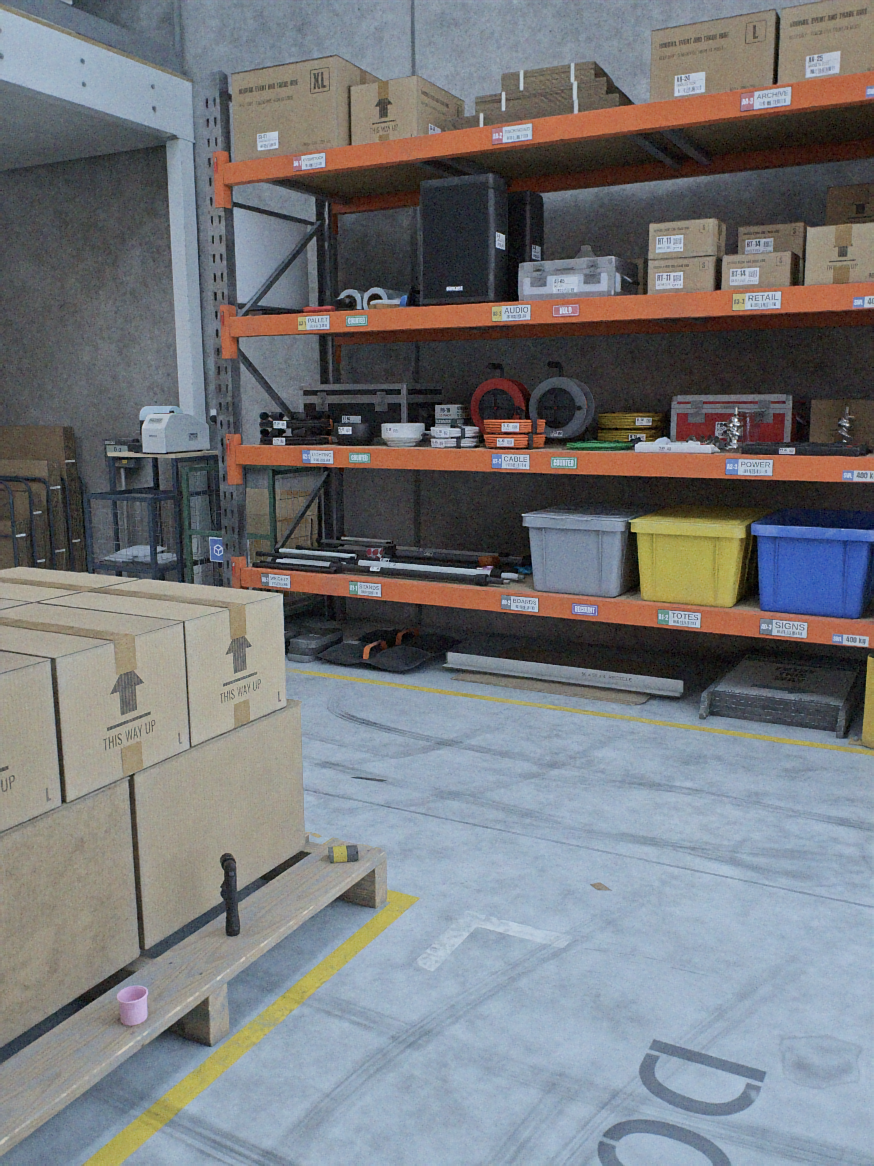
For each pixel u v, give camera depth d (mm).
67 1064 1573
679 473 3493
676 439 3889
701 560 3549
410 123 3877
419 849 2591
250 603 2081
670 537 3582
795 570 3408
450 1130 1596
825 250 3189
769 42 3227
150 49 5010
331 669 4320
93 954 1770
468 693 3953
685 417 3860
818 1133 1583
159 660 1859
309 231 4839
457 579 4037
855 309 3155
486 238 3722
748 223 4120
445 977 2018
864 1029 1842
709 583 3555
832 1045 1797
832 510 3846
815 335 4071
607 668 4255
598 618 3717
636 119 3370
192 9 5201
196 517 5575
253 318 4218
